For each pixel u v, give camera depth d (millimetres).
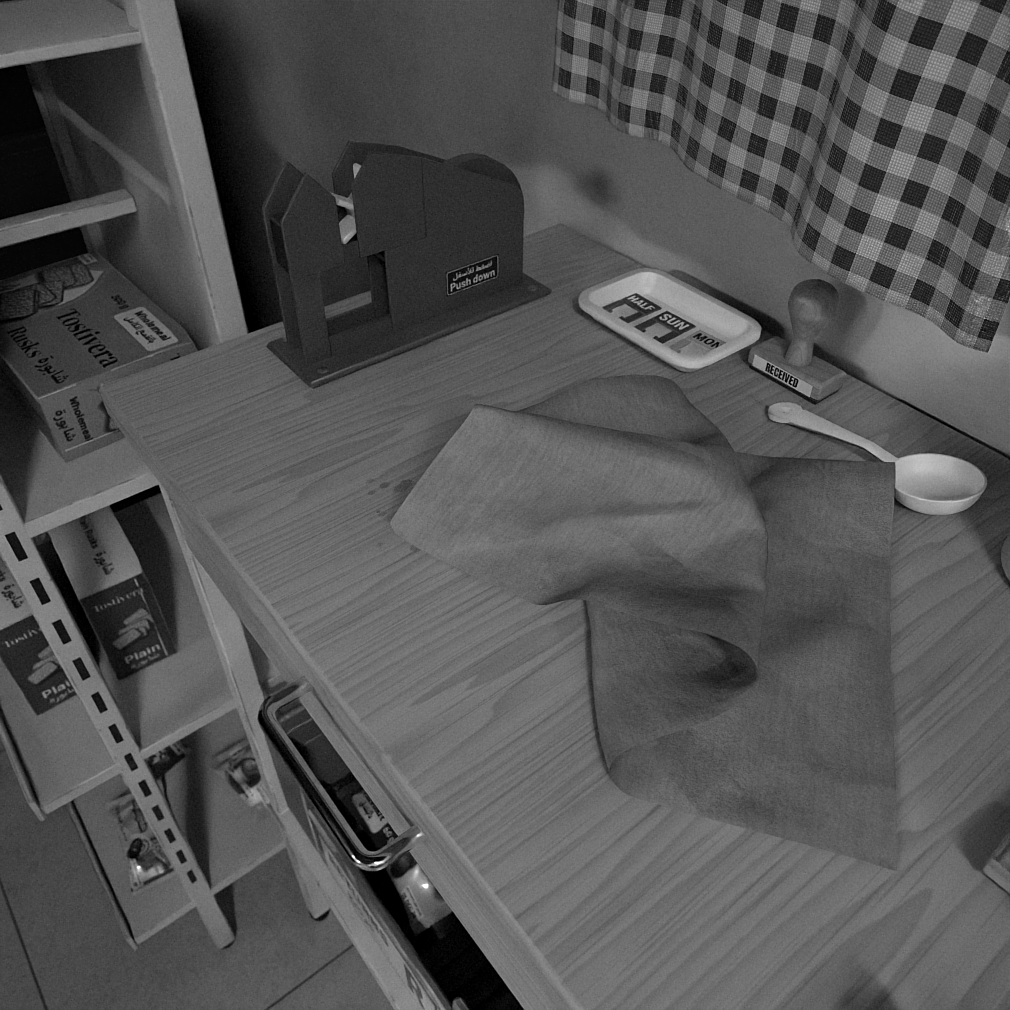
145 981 1135
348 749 523
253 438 562
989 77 414
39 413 680
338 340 618
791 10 473
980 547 492
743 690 382
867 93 447
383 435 565
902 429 573
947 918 341
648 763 386
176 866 993
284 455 550
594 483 455
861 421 579
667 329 656
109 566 862
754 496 483
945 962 329
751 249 651
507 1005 830
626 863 356
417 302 645
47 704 885
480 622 450
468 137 871
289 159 1221
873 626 442
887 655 432
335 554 486
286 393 600
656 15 543
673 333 649
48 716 885
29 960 1155
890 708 411
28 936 1176
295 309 611
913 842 363
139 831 1081
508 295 689
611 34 583
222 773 1152
